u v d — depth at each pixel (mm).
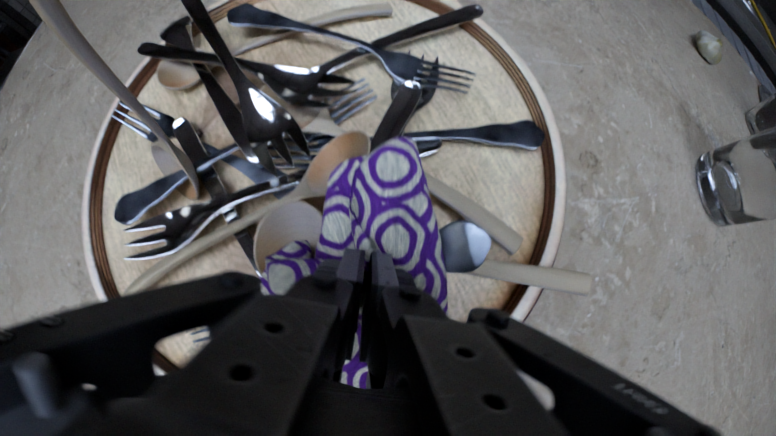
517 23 163
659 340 181
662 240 177
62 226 154
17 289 153
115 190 152
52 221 153
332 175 116
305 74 136
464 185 163
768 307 193
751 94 179
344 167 116
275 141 137
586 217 173
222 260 159
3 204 145
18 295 153
